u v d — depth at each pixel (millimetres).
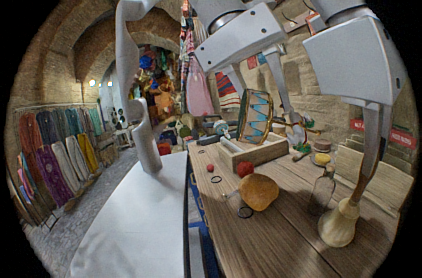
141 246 175
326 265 60
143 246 176
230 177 338
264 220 183
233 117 1304
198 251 547
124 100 369
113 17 1901
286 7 262
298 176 272
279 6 289
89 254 110
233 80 181
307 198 194
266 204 185
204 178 356
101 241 160
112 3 1059
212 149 570
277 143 365
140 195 353
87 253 110
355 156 152
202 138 643
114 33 2215
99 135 3341
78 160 1632
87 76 2428
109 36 2192
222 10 95
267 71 608
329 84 54
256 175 231
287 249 116
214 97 1805
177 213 272
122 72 309
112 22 1985
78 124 2155
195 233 681
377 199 75
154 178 455
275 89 601
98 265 95
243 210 219
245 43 114
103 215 249
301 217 160
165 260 150
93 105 3200
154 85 4485
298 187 233
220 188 300
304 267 77
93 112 3031
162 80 4693
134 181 446
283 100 149
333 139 333
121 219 245
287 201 208
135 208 292
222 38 126
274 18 74
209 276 439
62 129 1535
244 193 210
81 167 1692
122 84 334
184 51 1237
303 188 224
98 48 2204
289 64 439
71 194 1197
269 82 626
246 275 97
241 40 114
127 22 2211
